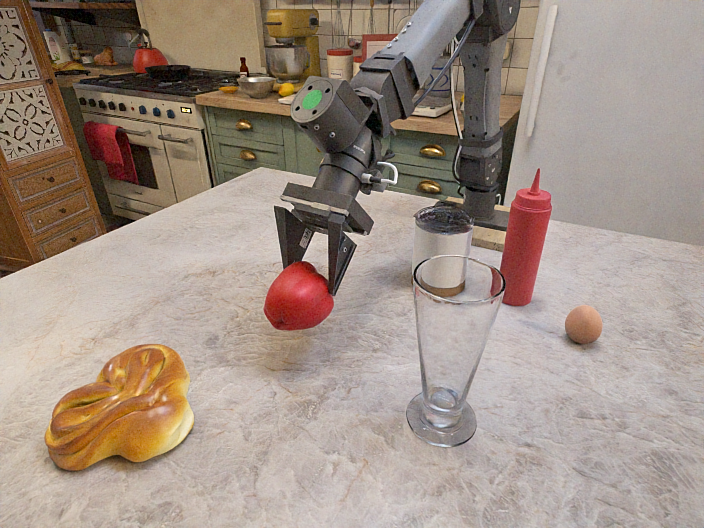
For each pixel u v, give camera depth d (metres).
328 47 2.333
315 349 0.600
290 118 1.942
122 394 0.480
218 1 2.478
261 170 1.252
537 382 0.546
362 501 0.418
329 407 0.514
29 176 2.153
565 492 0.425
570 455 0.459
